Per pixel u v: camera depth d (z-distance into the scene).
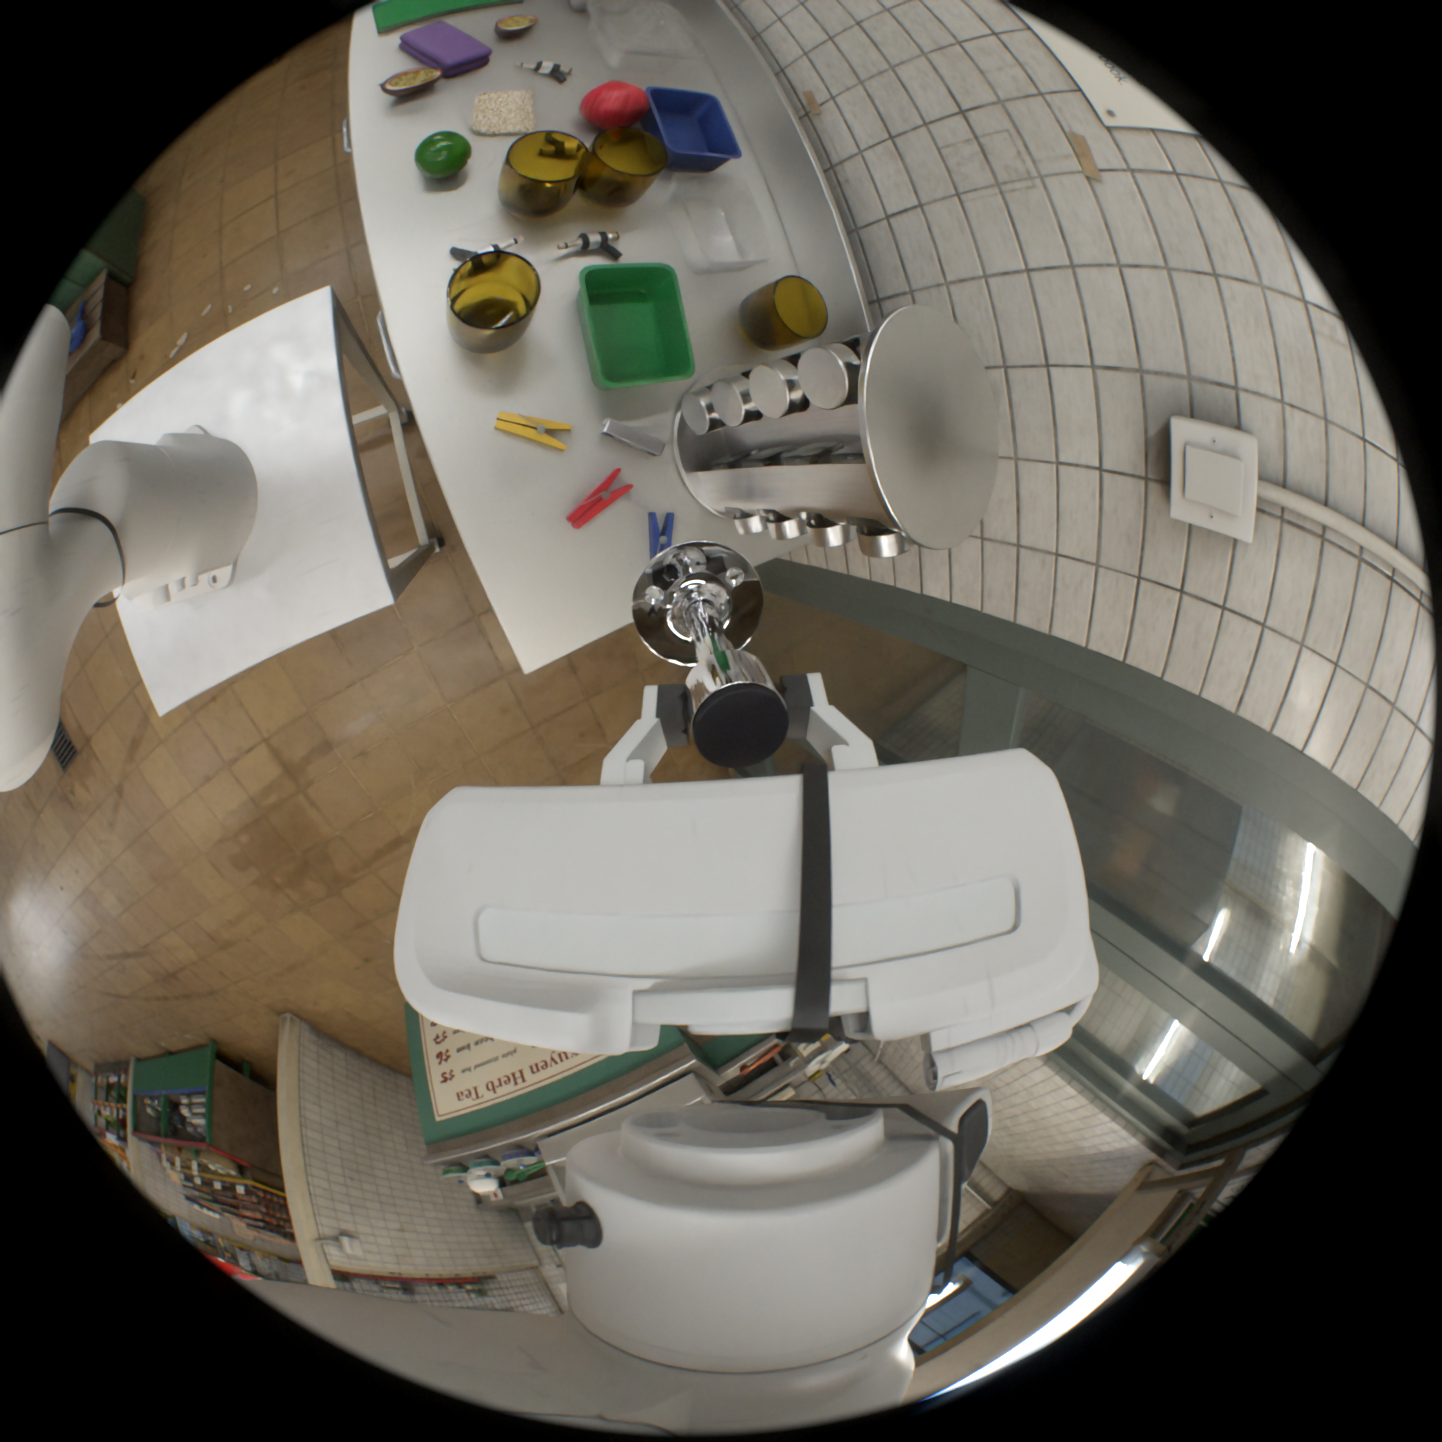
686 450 0.444
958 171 0.190
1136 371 0.195
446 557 1.097
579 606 0.465
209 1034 0.948
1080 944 0.074
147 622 0.252
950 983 0.078
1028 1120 0.713
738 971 0.091
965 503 0.299
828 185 0.298
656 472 0.450
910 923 0.092
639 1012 0.083
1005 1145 0.876
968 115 0.122
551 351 0.352
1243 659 0.200
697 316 0.397
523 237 0.285
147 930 0.740
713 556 0.220
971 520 0.310
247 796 0.969
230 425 0.249
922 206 0.254
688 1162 0.053
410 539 1.031
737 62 0.186
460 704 1.255
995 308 0.280
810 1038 0.073
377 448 0.898
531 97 0.181
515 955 0.097
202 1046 0.915
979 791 0.109
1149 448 0.224
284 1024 1.140
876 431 0.236
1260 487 0.126
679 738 0.162
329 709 1.056
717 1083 1.192
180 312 0.358
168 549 0.181
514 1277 0.875
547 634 0.459
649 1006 0.081
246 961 1.054
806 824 0.107
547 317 0.335
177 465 0.166
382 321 0.313
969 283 0.283
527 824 0.120
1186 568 0.237
